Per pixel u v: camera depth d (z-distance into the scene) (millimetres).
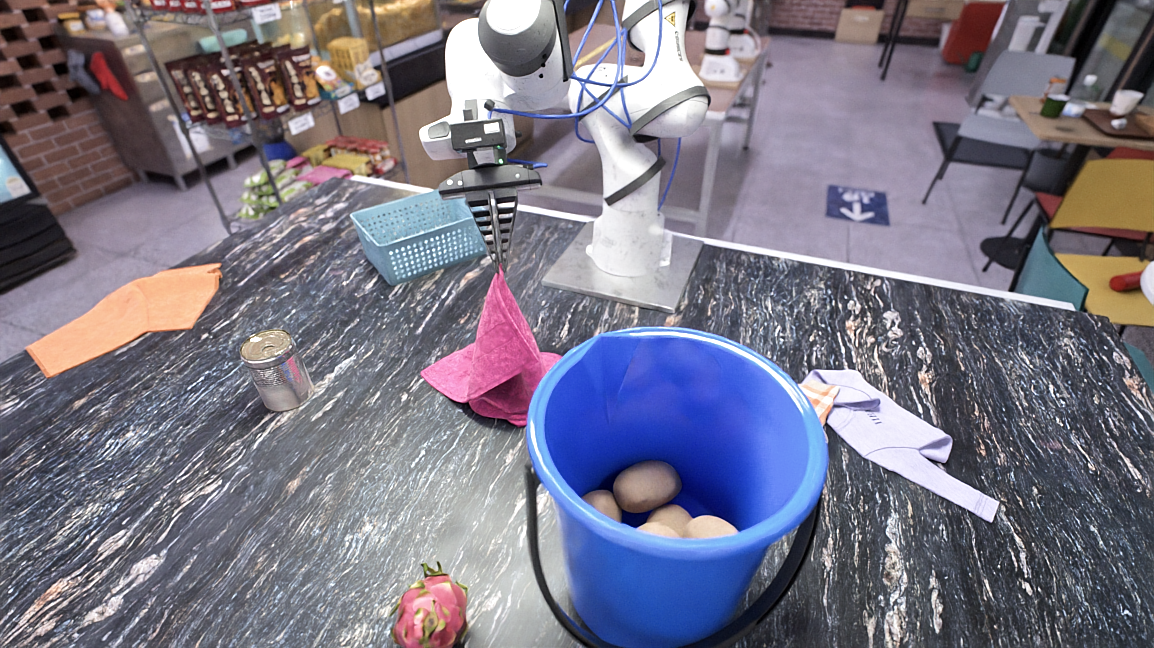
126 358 982
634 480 668
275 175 2154
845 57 6368
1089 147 2580
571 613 638
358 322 1062
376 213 1225
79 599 652
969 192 3592
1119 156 2047
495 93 776
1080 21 4053
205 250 1271
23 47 3024
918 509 744
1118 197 1997
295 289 1149
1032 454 815
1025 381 934
